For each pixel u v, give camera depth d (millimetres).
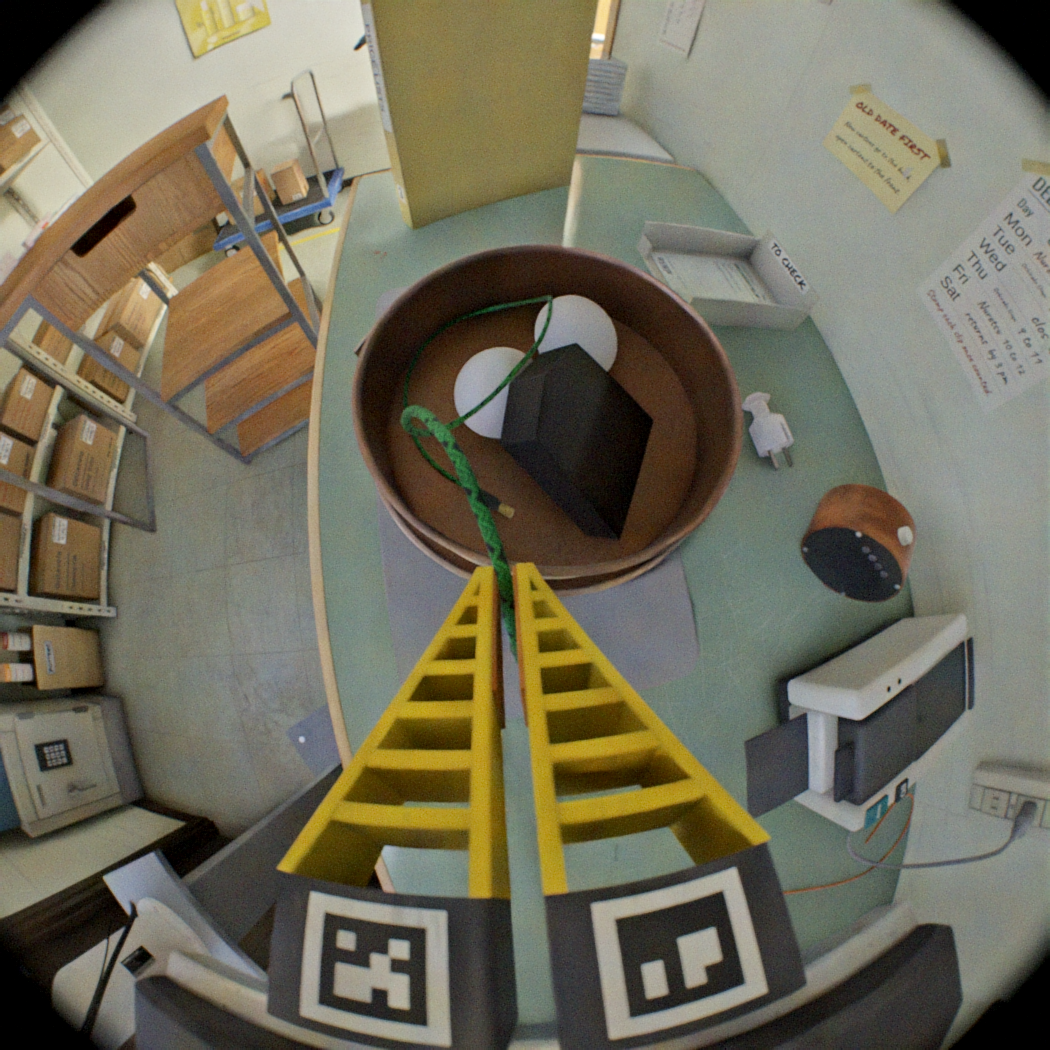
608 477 235
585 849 224
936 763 214
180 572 1005
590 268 274
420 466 278
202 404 1156
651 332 303
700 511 213
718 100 306
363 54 732
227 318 703
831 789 185
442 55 157
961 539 218
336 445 288
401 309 246
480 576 90
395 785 52
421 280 243
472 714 56
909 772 150
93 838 394
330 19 475
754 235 408
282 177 1096
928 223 148
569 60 197
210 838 730
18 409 460
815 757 198
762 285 359
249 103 743
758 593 276
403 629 254
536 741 50
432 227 357
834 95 143
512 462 282
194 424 797
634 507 278
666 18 242
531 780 238
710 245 352
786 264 312
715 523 287
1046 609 111
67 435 764
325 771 723
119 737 774
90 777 544
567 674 66
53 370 598
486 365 217
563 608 78
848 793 154
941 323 186
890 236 201
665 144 492
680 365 297
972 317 148
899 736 157
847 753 161
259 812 838
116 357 952
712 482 238
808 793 199
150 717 865
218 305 716
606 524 239
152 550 1013
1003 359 130
